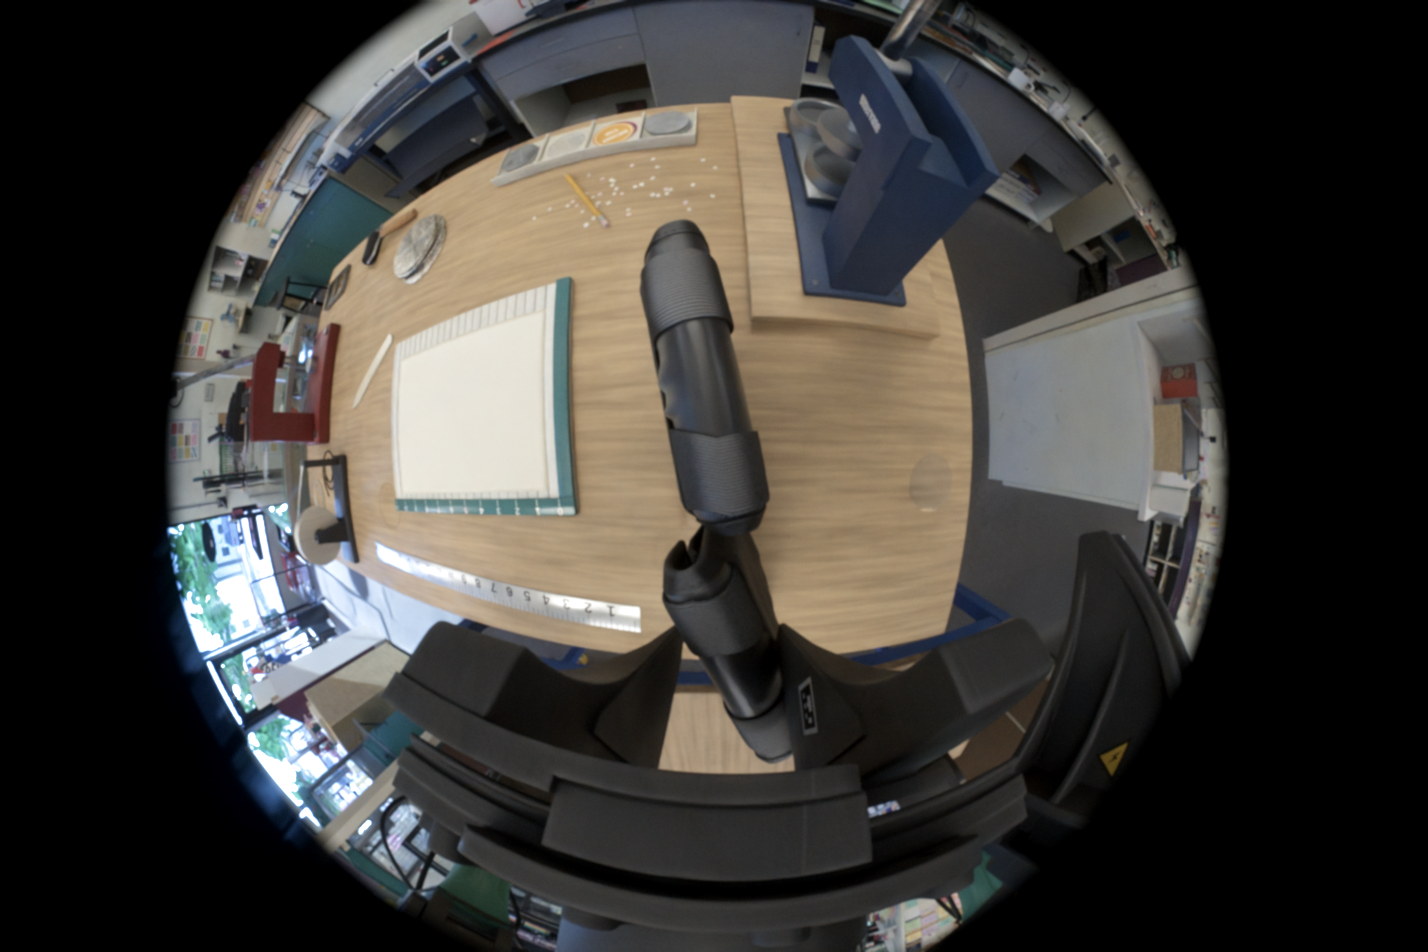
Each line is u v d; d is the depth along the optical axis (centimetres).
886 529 26.4
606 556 28.6
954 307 24.2
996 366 96.9
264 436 17.2
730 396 9.9
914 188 10.0
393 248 29.1
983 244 98.2
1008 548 108.1
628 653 8.7
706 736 29.8
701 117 24.6
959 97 35.2
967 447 25.1
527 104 67.8
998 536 108.5
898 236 14.3
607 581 28.7
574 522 28.6
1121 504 33.7
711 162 25.2
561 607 29.3
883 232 14.4
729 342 10.4
